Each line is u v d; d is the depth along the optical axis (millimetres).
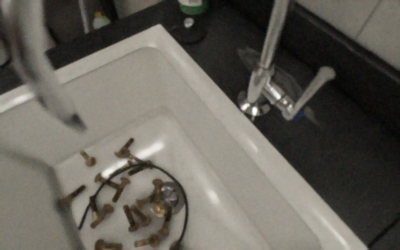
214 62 421
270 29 254
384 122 342
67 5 1455
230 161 402
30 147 464
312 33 368
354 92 358
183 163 530
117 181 516
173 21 480
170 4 508
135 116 572
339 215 289
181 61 421
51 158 516
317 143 337
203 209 480
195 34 447
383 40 301
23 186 420
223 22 472
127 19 489
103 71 435
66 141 505
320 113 361
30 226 375
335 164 321
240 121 356
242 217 470
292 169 317
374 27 302
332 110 362
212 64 419
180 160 534
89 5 1526
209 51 434
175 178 514
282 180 310
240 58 423
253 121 359
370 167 317
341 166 319
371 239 275
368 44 319
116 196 471
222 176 484
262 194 354
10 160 429
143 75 496
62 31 1550
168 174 512
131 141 552
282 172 315
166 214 468
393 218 285
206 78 400
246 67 412
